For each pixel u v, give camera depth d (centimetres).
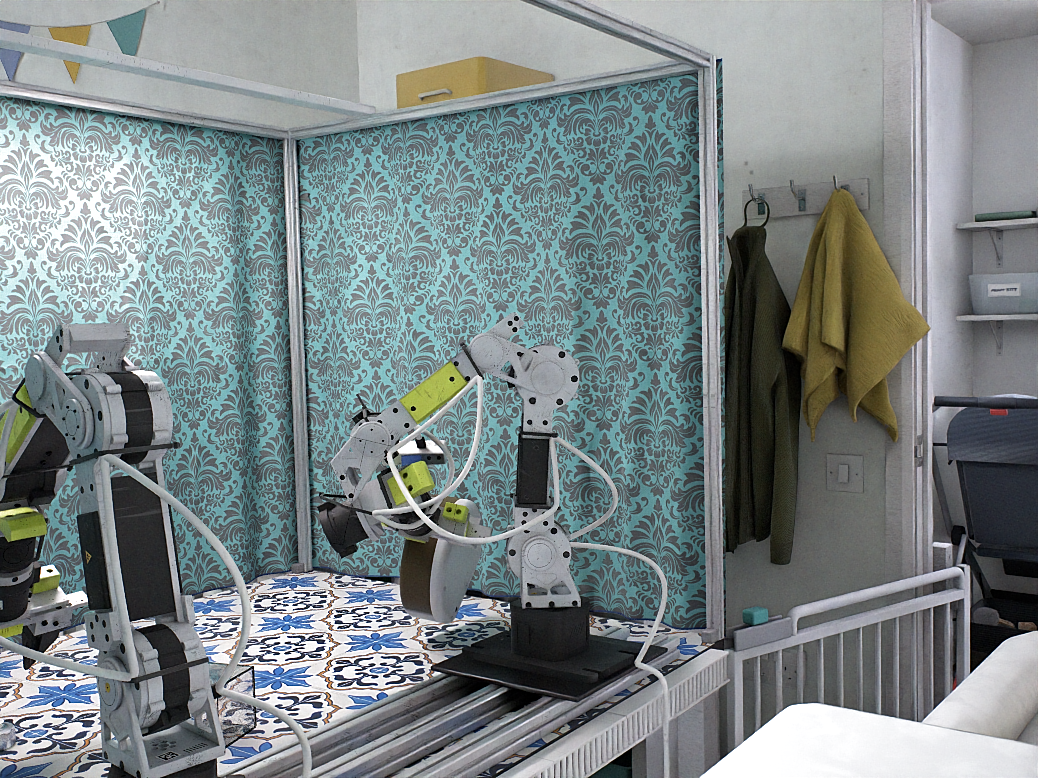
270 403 209.2
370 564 206.7
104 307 179.6
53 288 172.5
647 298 168.6
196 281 194.8
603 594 177.9
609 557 177.0
